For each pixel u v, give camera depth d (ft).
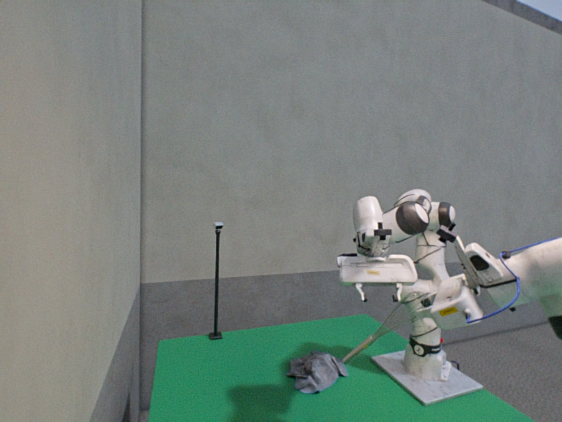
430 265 3.753
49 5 1.548
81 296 2.166
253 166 6.923
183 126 6.281
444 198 9.350
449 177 9.367
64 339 1.831
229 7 6.462
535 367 8.659
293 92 7.168
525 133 10.652
